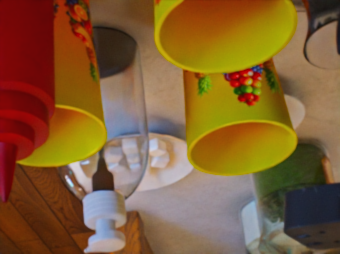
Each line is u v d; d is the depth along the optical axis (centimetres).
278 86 52.3
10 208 294.4
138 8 56.7
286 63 65.1
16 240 323.5
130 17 57.5
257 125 56.6
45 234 320.5
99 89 49.2
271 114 49.5
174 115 70.9
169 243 99.5
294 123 71.0
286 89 68.9
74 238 327.4
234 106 49.4
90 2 55.5
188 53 43.2
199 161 54.2
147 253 95.1
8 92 37.5
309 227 41.7
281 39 41.8
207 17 45.1
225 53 43.9
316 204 41.8
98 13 56.7
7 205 291.7
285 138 53.7
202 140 55.5
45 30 41.0
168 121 71.8
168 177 78.6
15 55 38.5
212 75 51.5
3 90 37.6
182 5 44.9
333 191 41.4
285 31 41.4
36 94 38.5
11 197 285.8
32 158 51.1
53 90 40.0
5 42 38.8
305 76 67.2
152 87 66.4
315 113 73.2
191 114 51.7
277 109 50.2
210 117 49.8
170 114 70.7
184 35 43.7
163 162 75.4
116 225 53.7
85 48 49.2
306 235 43.4
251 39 43.7
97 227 52.4
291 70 66.2
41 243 329.0
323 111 73.1
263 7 43.7
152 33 59.6
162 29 41.8
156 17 39.6
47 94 39.0
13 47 38.7
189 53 43.3
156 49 61.5
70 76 46.6
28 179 274.0
